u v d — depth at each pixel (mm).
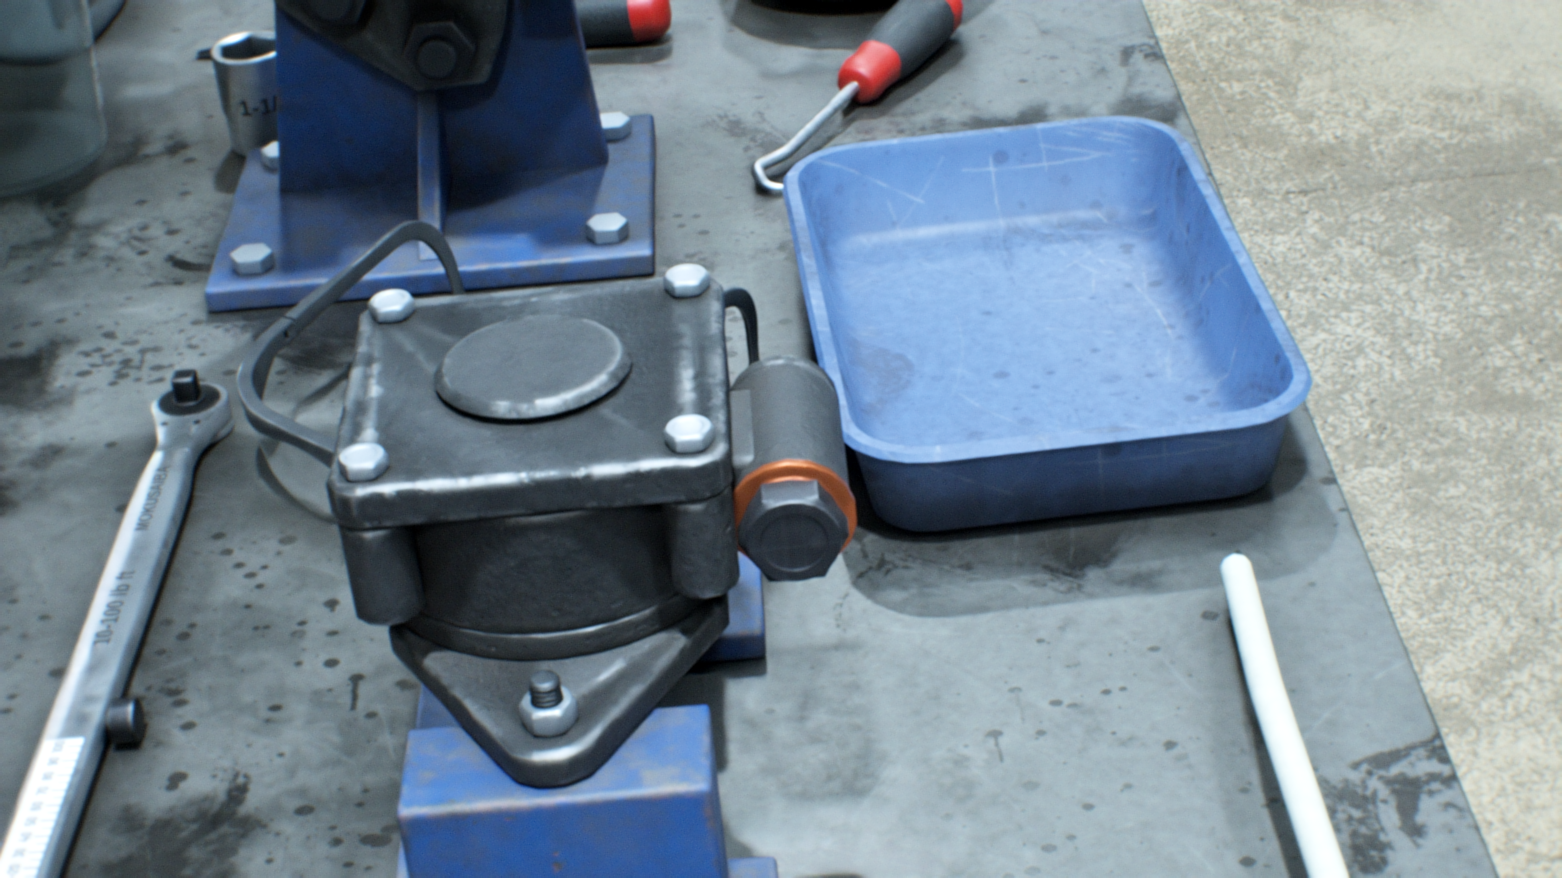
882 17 1426
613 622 791
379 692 938
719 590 782
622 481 759
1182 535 985
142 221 1278
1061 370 1088
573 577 778
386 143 1256
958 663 928
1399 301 2947
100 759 917
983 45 1385
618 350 804
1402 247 3054
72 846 877
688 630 801
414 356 822
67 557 1028
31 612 997
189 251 1247
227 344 1166
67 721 913
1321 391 2796
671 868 771
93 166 1337
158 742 922
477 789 763
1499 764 2257
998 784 870
